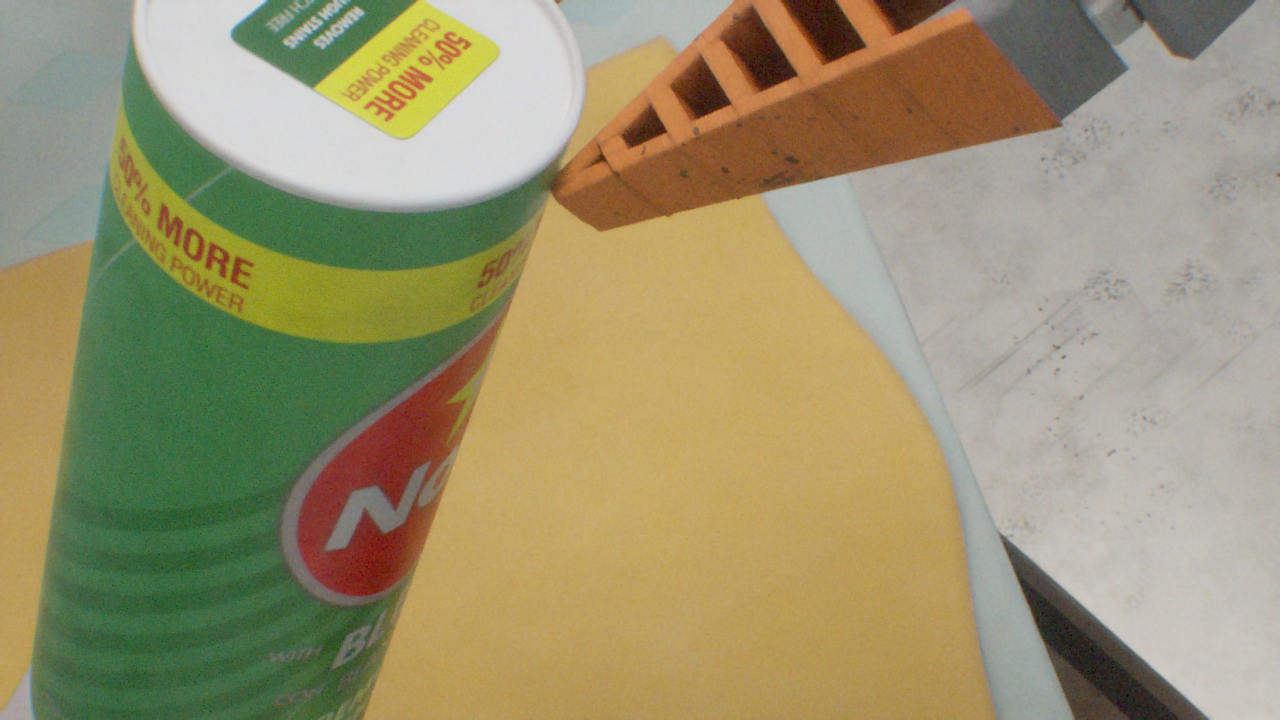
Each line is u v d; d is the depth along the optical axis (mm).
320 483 366
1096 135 921
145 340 353
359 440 360
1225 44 940
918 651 590
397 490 378
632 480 630
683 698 592
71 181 716
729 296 660
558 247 677
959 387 863
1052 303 879
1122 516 824
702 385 645
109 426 373
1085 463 838
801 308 654
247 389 349
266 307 336
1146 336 865
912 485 615
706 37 335
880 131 329
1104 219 898
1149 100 928
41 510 648
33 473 655
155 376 356
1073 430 847
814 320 651
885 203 914
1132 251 888
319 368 345
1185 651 792
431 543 627
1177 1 310
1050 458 841
